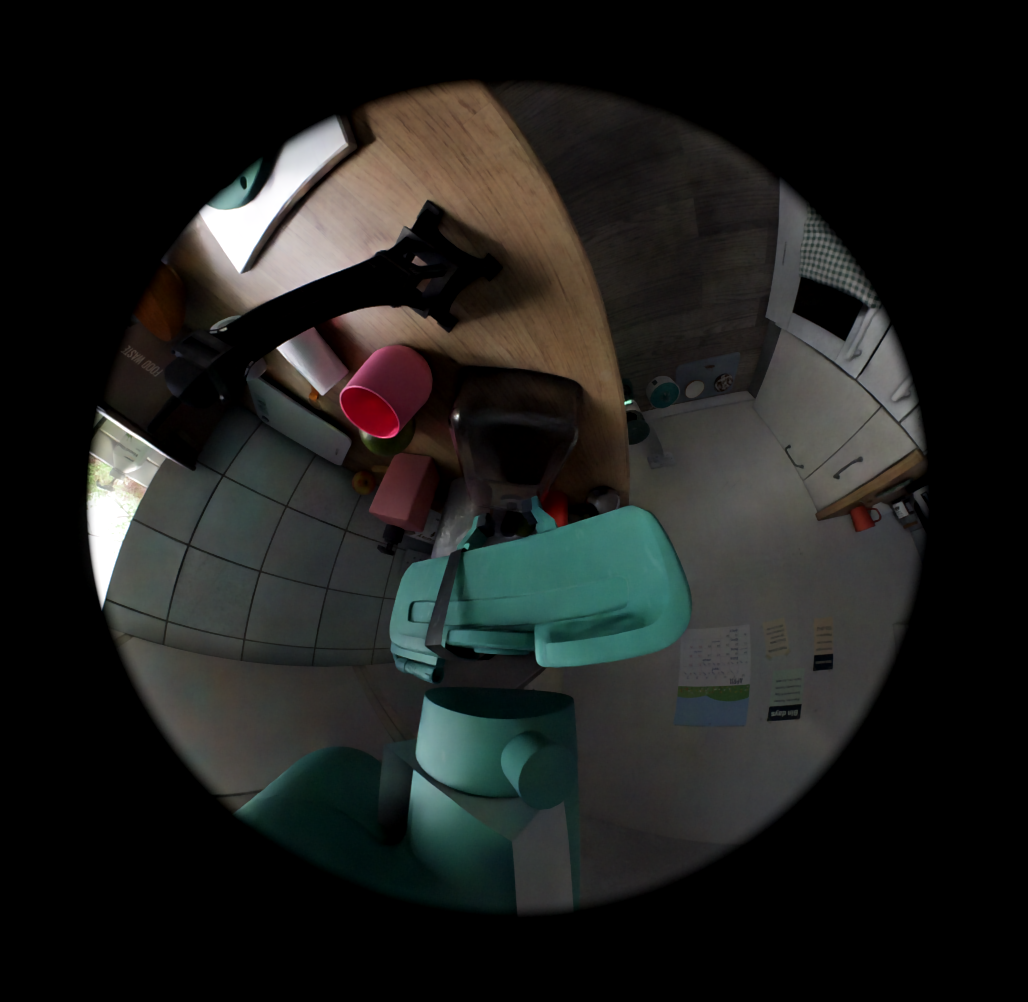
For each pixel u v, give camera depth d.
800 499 0.302
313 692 0.149
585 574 0.077
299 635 0.211
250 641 0.126
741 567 0.421
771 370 0.328
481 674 0.421
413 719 0.193
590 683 0.563
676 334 0.525
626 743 0.339
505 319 0.111
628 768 0.264
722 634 0.368
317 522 0.304
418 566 0.139
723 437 0.630
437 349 0.138
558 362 0.140
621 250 0.313
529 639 0.066
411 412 0.141
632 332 0.598
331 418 0.221
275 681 0.117
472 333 0.124
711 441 0.670
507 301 0.098
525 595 0.086
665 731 0.296
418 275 0.052
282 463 0.245
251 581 0.163
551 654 0.052
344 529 0.358
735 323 0.342
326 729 0.099
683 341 0.538
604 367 0.135
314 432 0.228
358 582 0.359
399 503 0.256
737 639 0.321
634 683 0.472
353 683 0.225
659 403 0.830
